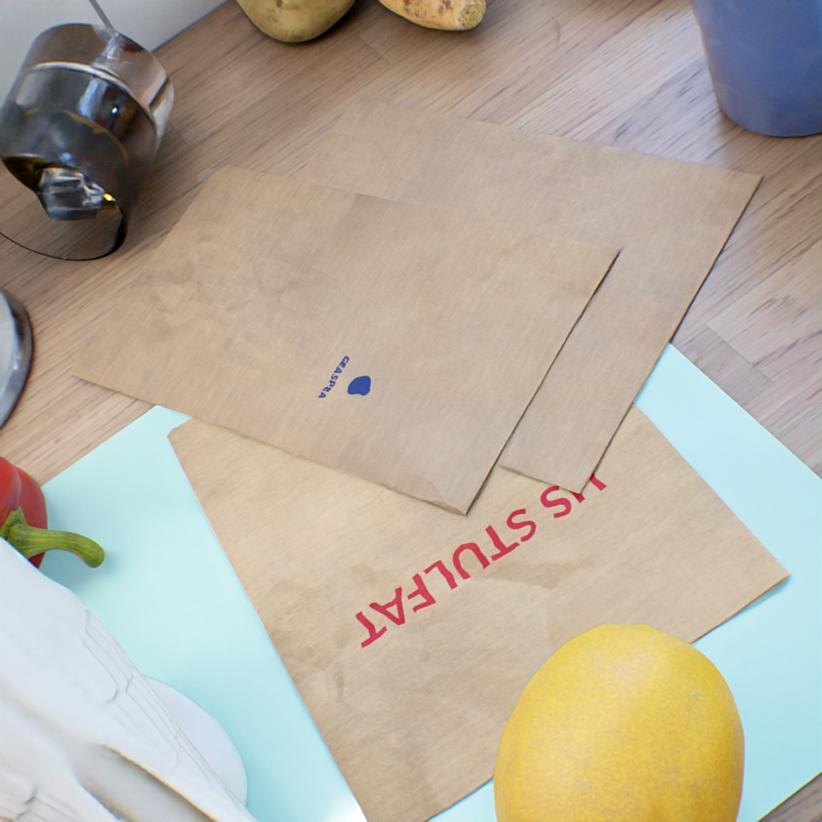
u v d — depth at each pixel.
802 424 0.498
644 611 0.473
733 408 0.510
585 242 0.581
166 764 0.404
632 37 0.649
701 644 0.461
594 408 0.527
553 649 0.476
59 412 0.629
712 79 0.586
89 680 0.408
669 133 0.604
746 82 0.558
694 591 0.471
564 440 0.523
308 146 0.680
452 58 0.683
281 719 0.497
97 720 0.400
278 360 0.596
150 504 0.577
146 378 0.619
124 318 0.648
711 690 0.394
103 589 0.559
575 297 0.562
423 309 0.585
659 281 0.556
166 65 0.761
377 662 0.496
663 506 0.494
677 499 0.493
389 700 0.485
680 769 0.376
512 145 0.629
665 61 0.632
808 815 0.418
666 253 0.564
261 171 0.681
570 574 0.491
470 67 0.675
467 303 0.579
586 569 0.490
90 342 0.646
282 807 0.476
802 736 0.432
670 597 0.473
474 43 0.684
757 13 0.519
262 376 0.593
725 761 0.383
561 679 0.398
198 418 0.593
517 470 0.523
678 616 0.468
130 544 0.568
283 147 0.686
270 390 0.587
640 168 0.595
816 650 0.446
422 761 0.468
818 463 0.487
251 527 0.550
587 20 0.666
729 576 0.470
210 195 0.679
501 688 0.474
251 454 0.573
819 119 0.565
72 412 0.626
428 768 0.466
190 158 0.706
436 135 0.651
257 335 0.610
